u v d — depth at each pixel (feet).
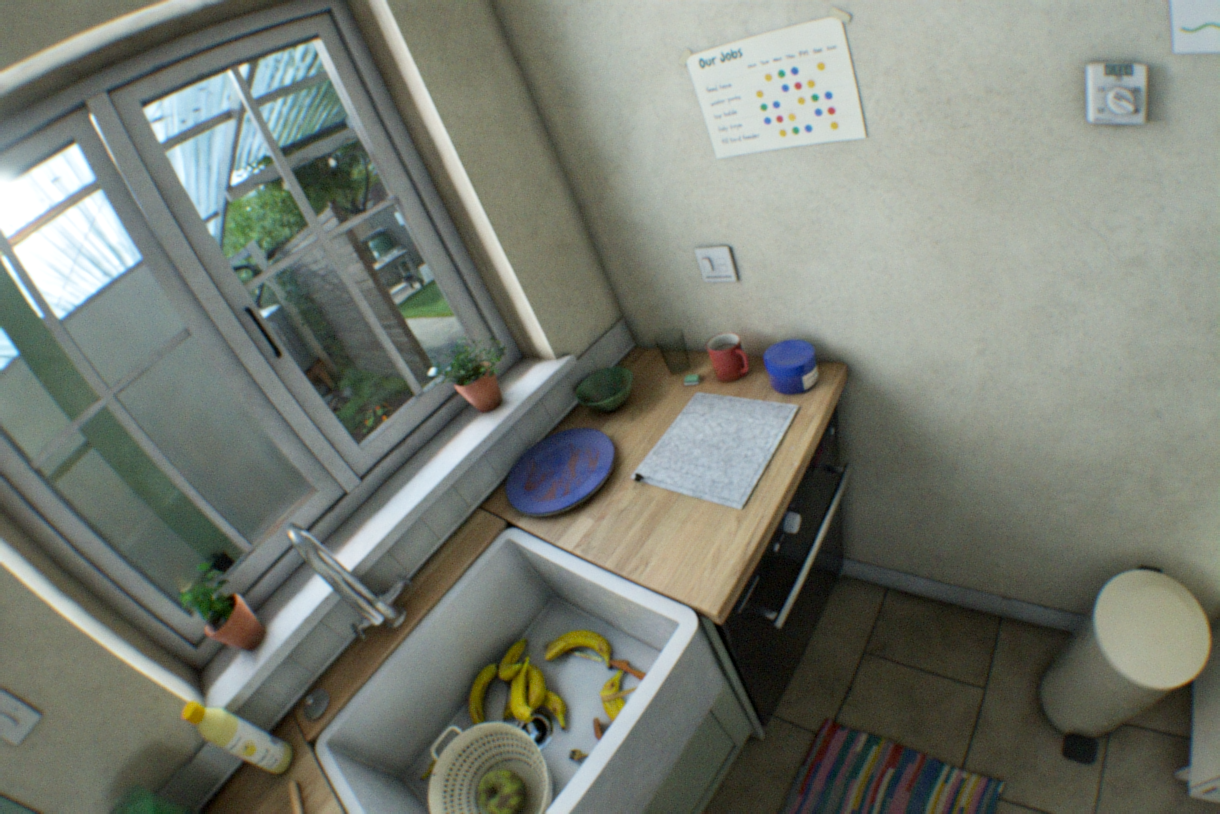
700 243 3.367
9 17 0.749
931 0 1.515
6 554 1.195
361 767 2.246
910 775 3.090
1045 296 2.084
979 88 1.664
